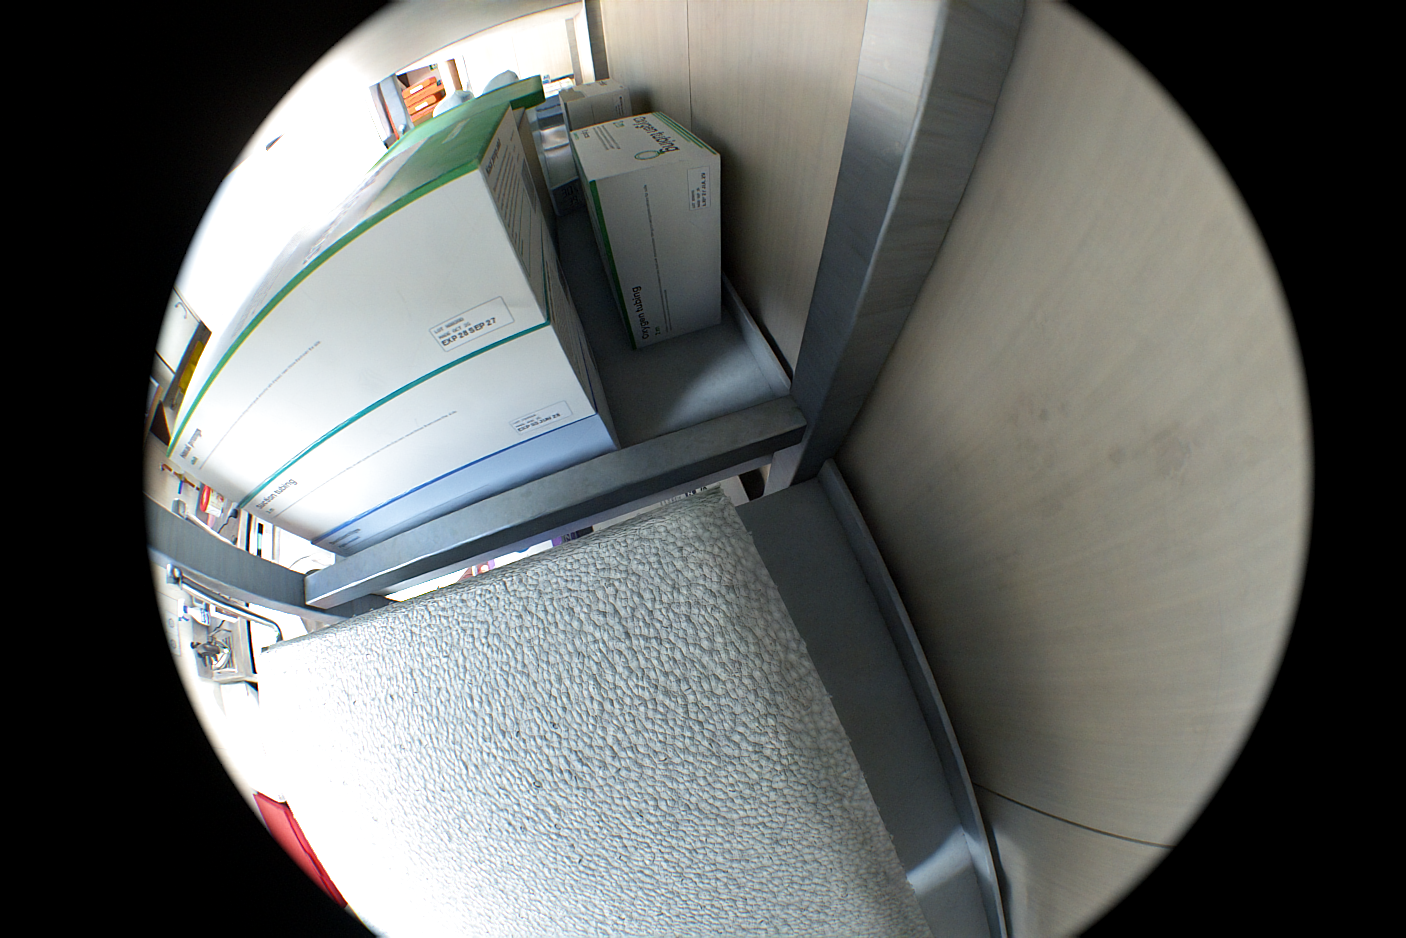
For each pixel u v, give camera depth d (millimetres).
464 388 159
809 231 200
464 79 636
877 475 236
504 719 98
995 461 135
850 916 66
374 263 83
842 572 266
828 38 92
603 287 378
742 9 115
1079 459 93
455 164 75
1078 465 94
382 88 231
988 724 169
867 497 259
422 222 82
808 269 221
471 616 116
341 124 499
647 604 118
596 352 341
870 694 232
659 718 100
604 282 381
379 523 212
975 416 139
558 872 73
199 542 64
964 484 158
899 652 239
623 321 327
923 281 126
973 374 132
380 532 221
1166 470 60
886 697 230
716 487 139
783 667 106
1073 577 104
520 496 197
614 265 252
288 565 813
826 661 242
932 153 72
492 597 120
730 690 104
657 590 120
